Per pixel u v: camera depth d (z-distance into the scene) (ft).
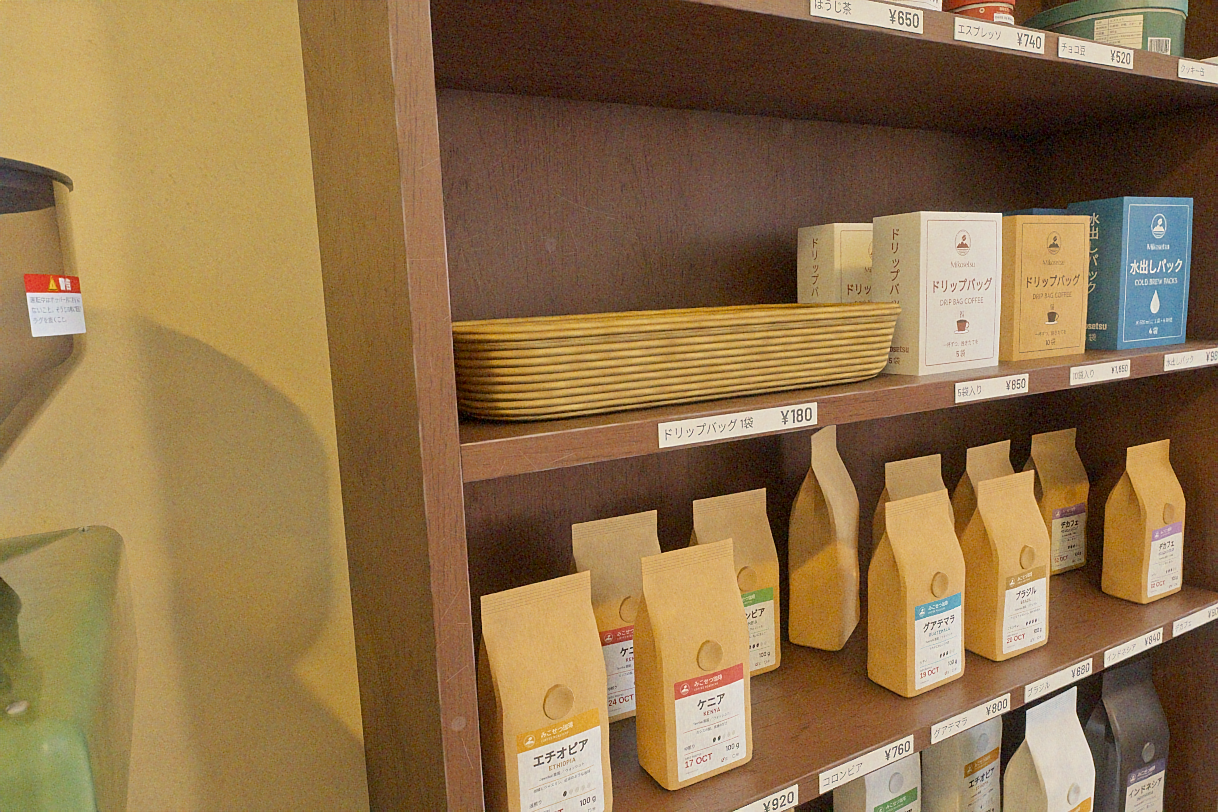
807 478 2.531
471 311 2.223
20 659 1.014
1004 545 2.411
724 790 1.884
